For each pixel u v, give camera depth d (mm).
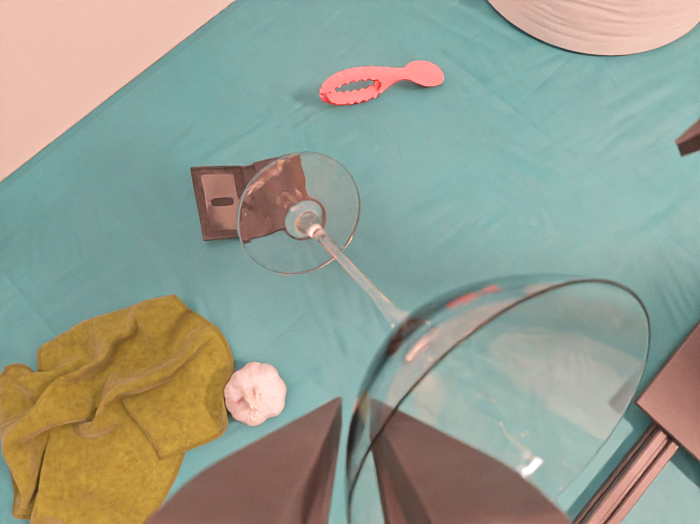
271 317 438
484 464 85
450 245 456
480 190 471
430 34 518
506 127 489
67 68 439
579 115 493
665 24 466
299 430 107
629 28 466
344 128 489
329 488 115
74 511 374
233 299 443
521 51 513
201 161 479
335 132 487
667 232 460
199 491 76
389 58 510
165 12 474
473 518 67
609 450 409
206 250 455
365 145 484
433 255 454
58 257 453
